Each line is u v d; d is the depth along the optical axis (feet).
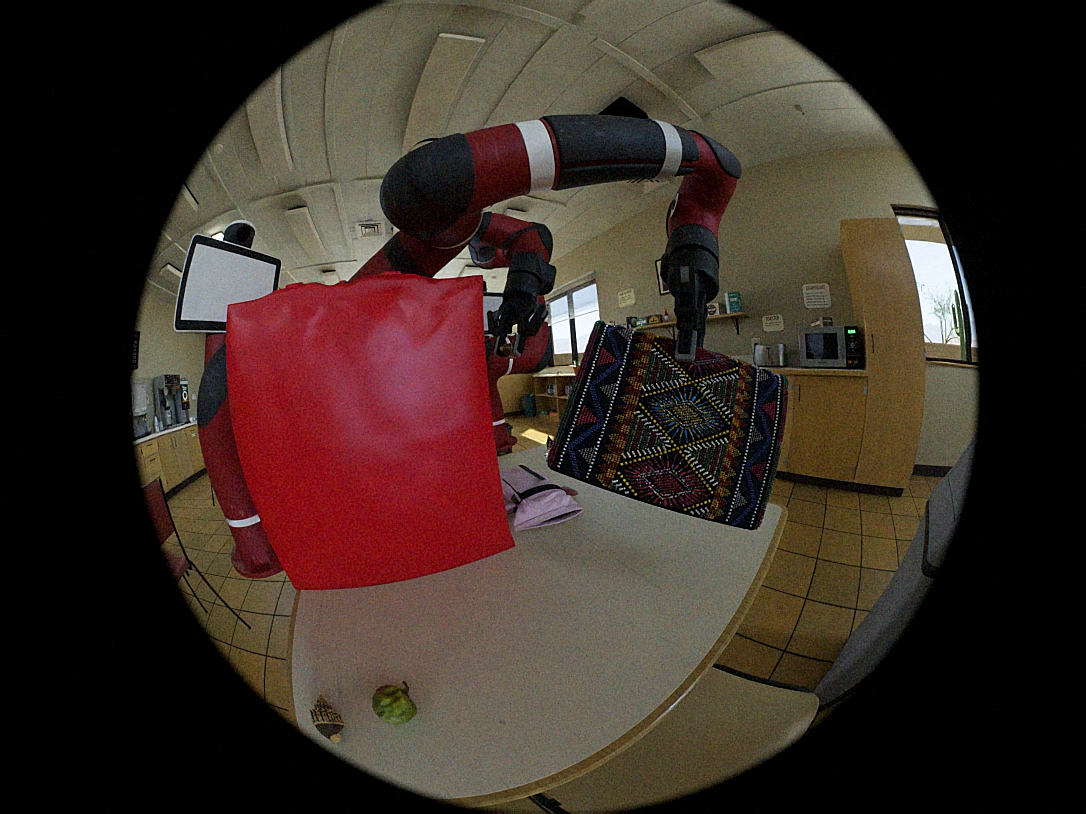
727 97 2.310
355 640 0.435
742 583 0.659
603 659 0.504
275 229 4.320
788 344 5.609
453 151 0.502
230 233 0.388
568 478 1.980
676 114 3.535
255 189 2.023
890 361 2.080
